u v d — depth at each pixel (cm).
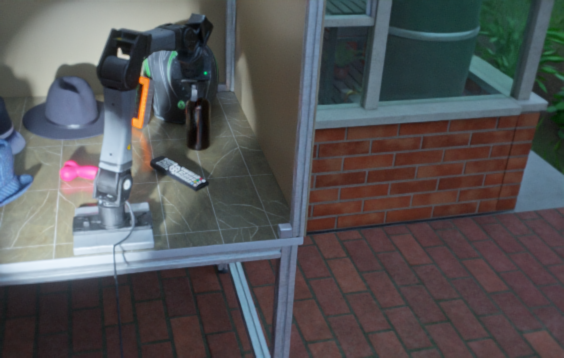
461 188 330.3
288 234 168.0
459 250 312.3
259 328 226.6
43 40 228.6
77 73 236.8
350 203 316.3
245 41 223.1
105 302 268.0
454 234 323.6
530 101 318.2
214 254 166.8
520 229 330.7
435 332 262.5
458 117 304.9
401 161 312.3
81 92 214.1
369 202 319.0
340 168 305.3
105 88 153.4
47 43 229.4
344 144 299.5
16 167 192.6
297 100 165.8
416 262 302.0
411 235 321.0
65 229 166.9
